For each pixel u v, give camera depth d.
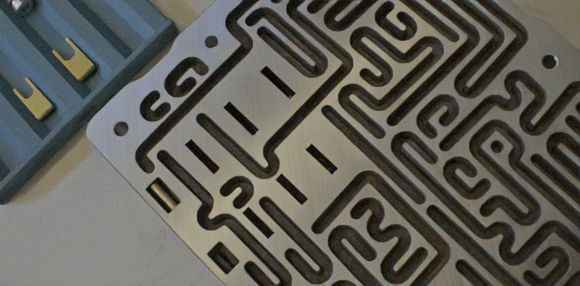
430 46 0.355
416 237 0.325
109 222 0.413
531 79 0.341
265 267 0.328
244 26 0.359
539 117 0.334
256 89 0.350
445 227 0.333
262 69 0.353
